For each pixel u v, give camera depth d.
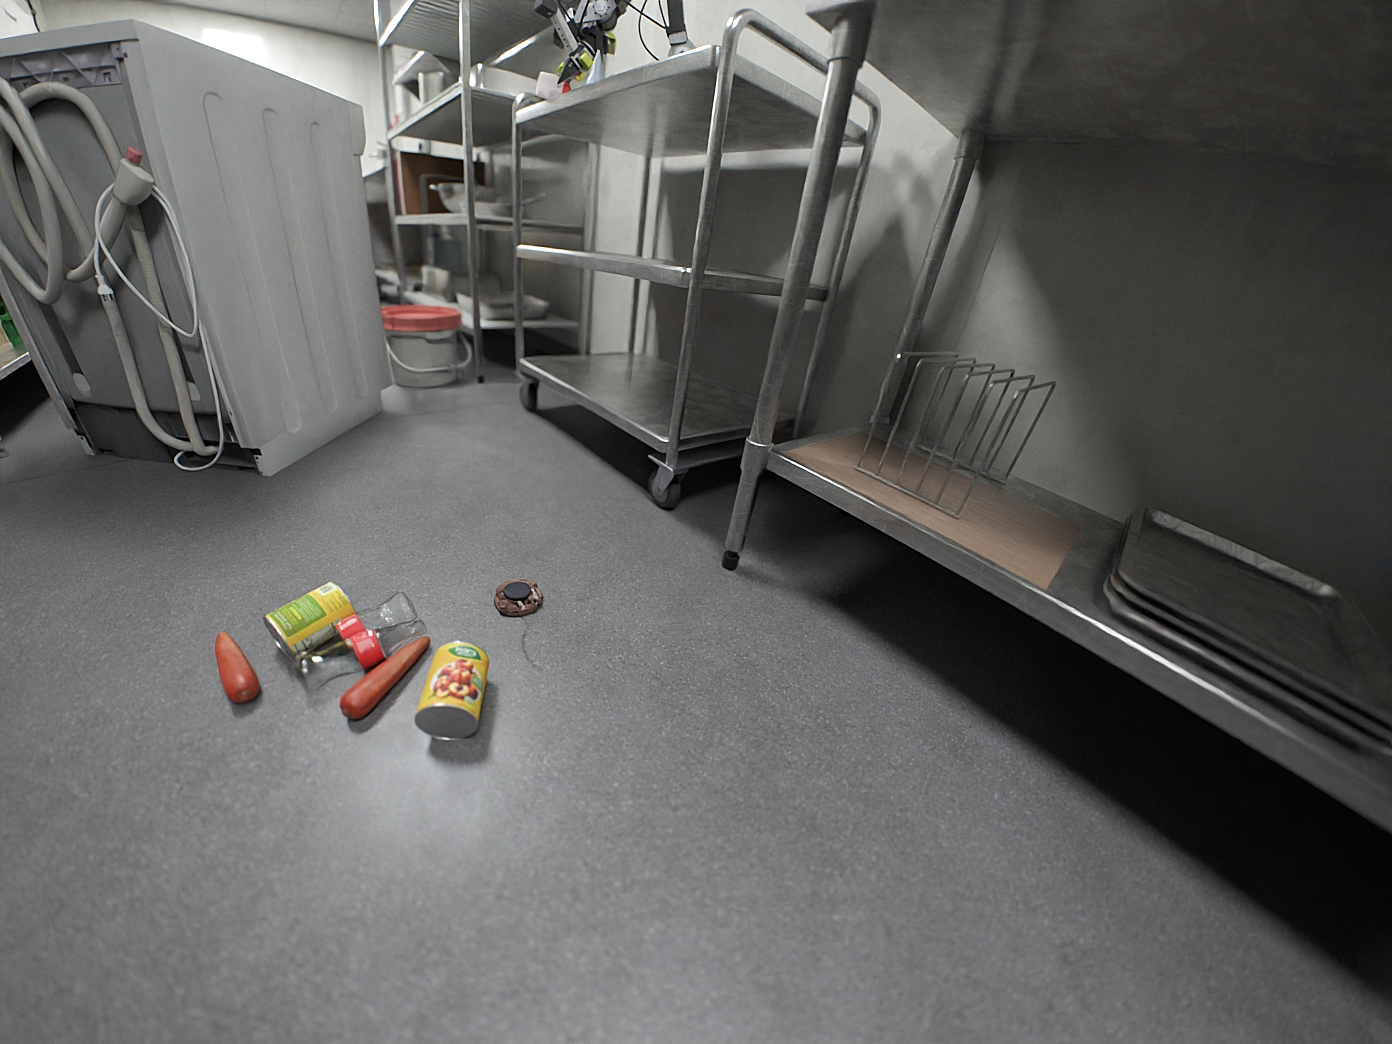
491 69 1.380
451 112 1.597
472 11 1.515
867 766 0.584
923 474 0.668
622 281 1.728
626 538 0.980
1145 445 0.715
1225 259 0.568
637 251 1.526
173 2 3.002
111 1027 0.272
